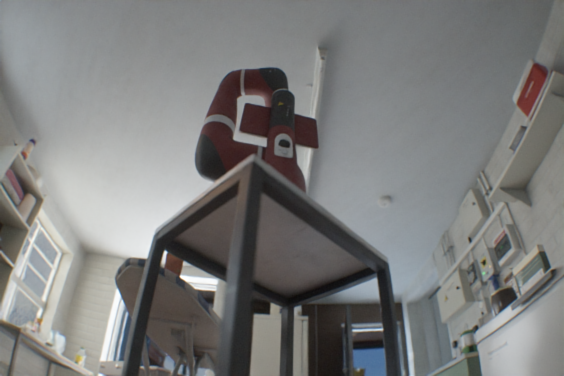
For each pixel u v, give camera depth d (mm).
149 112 1979
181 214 654
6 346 1704
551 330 743
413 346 3230
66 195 2612
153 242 687
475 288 2126
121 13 1474
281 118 1014
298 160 2256
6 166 1622
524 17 1332
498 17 1379
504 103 1796
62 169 2365
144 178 2422
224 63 1740
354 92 1854
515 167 1596
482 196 2258
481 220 2160
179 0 1453
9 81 1696
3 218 1821
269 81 1182
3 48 1491
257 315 3125
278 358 2831
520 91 1467
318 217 618
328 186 2431
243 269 413
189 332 989
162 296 917
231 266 423
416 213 2636
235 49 1677
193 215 614
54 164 2323
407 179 2352
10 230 1870
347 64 1724
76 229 3012
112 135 2112
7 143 1914
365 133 2068
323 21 1546
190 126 2064
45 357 2174
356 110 1945
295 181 825
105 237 3074
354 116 1978
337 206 2591
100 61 1686
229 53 1695
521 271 1146
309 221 615
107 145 2179
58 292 2722
